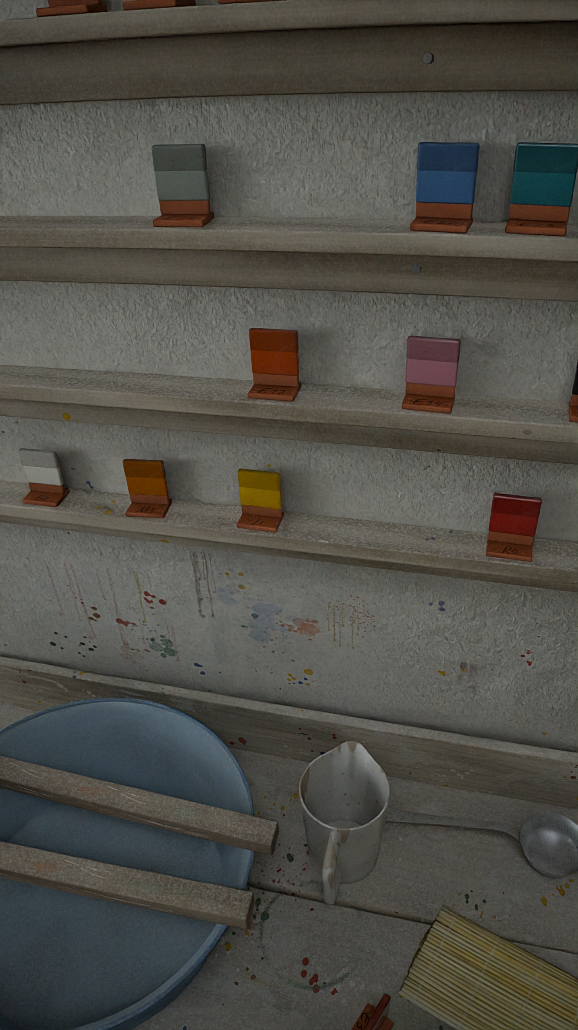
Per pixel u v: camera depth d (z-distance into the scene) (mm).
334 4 486
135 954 810
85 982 787
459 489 744
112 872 733
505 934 817
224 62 561
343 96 562
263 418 694
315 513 806
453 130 557
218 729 1029
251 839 758
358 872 860
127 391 717
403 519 782
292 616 908
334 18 491
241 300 682
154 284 686
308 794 875
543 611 808
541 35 502
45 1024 752
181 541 869
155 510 813
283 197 618
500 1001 752
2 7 581
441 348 636
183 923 838
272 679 987
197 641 979
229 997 774
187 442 792
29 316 748
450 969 781
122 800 803
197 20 512
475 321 640
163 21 517
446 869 886
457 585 816
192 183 606
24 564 975
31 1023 753
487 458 715
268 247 596
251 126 591
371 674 934
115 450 823
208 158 614
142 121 609
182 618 960
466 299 631
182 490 833
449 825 901
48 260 697
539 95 530
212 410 702
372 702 965
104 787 817
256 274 656
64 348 760
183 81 576
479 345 652
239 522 788
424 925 830
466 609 833
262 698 1016
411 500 766
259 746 1029
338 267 634
